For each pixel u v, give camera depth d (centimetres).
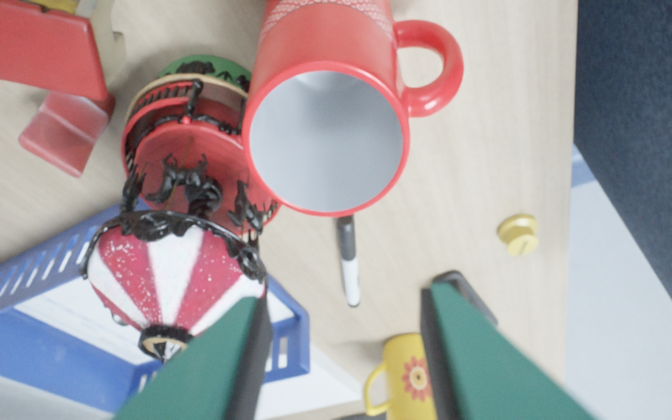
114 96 26.2
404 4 22.2
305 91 25.0
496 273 42.9
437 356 5.5
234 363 5.6
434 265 41.5
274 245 38.5
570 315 113.5
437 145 29.7
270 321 7.0
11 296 33.7
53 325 48.2
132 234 16.9
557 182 32.8
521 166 31.4
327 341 55.0
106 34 20.6
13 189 32.4
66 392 50.1
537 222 36.6
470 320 5.7
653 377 98.0
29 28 18.1
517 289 45.4
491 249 39.6
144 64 24.6
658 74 25.2
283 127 21.8
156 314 18.2
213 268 18.0
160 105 21.0
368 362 60.8
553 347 57.7
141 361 56.8
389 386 51.4
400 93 16.0
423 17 22.8
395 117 19.2
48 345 49.3
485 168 31.5
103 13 20.0
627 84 28.7
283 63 14.7
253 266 19.4
